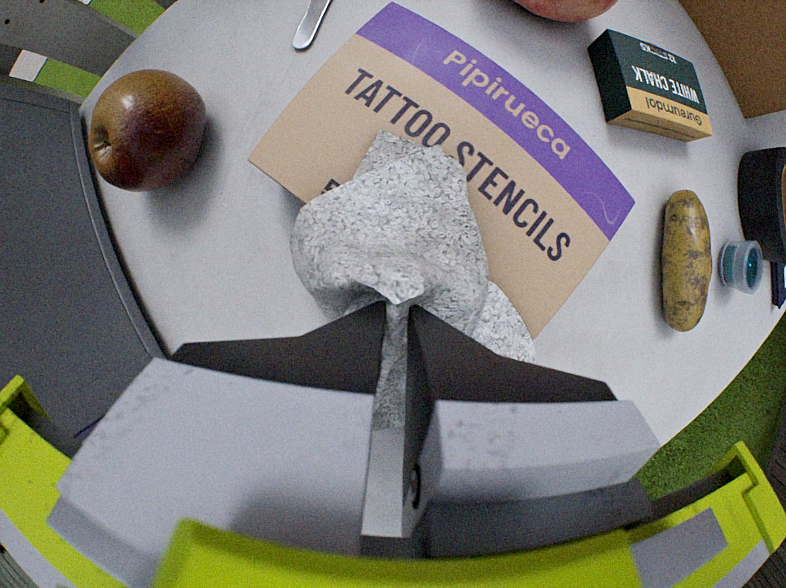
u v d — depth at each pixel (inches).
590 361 7.05
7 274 3.02
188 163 5.74
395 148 4.43
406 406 3.02
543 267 4.90
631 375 7.07
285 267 7.01
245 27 5.58
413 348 3.00
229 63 5.87
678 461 39.23
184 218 6.88
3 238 2.95
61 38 3.68
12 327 2.95
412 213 4.28
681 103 4.21
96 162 4.20
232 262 7.06
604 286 6.60
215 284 7.21
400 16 4.02
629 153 5.77
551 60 5.42
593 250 4.76
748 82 3.32
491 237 4.86
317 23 5.43
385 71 4.32
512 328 4.97
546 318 5.09
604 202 4.55
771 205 3.90
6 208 3.03
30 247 3.79
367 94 4.44
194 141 5.40
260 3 5.37
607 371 7.08
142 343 6.77
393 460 8.02
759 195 4.35
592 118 5.69
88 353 4.89
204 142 6.41
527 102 4.28
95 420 4.33
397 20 4.04
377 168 4.35
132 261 7.25
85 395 4.34
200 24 5.50
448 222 4.20
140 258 7.21
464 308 4.12
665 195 5.89
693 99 4.09
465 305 4.11
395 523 8.67
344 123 4.58
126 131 3.84
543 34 5.23
